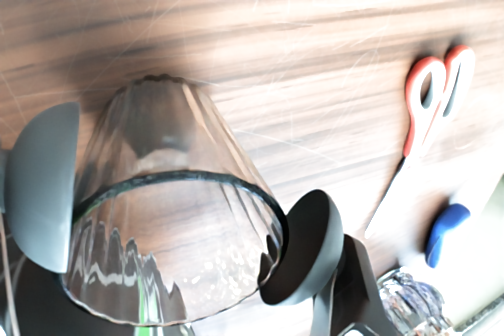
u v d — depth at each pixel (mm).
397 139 220
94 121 135
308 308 363
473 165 301
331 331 59
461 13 169
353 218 264
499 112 259
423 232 355
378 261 352
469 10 169
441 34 174
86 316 95
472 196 356
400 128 214
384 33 160
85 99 127
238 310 298
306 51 151
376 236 305
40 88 117
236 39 136
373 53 165
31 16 99
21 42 103
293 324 382
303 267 87
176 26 123
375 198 258
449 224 305
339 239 67
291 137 182
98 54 118
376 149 218
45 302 87
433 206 319
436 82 189
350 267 73
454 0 161
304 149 192
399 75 182
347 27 150
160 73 133
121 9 111
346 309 64
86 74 121
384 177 244
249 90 154
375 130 205
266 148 181
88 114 132
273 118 169
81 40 112
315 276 62
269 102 162
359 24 151
